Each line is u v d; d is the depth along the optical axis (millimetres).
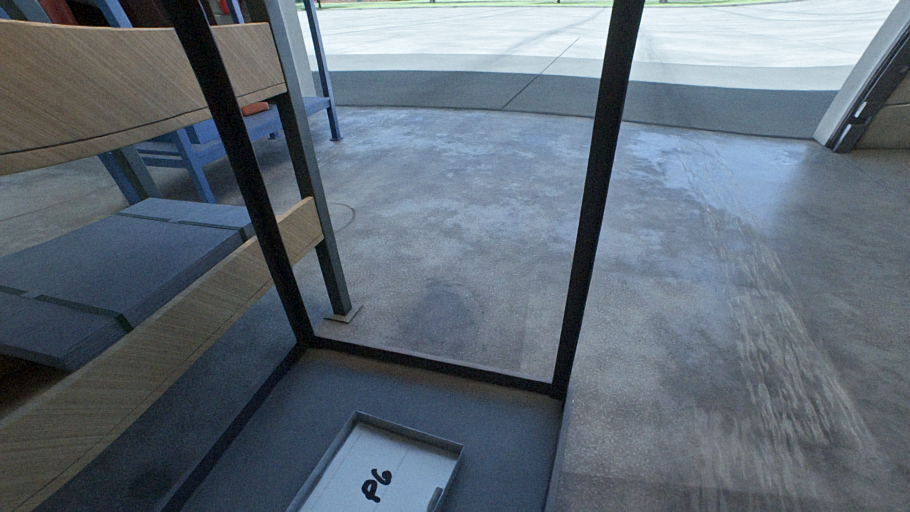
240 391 928
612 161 422
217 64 485
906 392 902
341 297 1072
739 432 830
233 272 698
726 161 2080
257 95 658
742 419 855
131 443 820
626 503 727
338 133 2360
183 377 962
